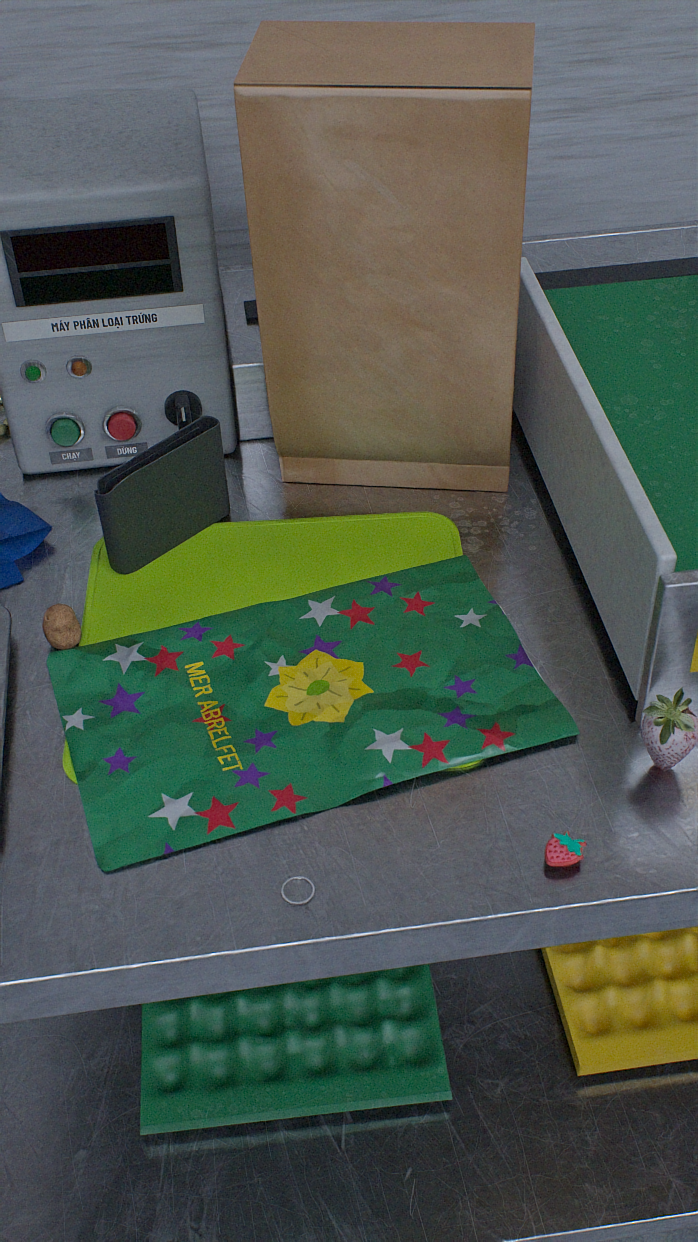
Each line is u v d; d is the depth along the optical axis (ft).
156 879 2.596
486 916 2.512
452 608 3.130
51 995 2.477
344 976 4.572
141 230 3.147
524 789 2.734
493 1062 4.355
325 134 2.694
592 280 3.756
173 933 2.503
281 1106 4.172
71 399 3.436
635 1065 4.269
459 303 2.949
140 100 3.447
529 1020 4.463
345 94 2.628
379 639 3.058
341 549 3.312
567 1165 4.098
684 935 4.560
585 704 2.905
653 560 2.613
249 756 2.803
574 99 4.069
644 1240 4.633
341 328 3.034
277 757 2.796
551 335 3.198
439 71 2.655
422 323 3.000
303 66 2.697
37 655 3.073
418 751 2.768
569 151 4.179
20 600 3.217
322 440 3.356
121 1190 4.083
